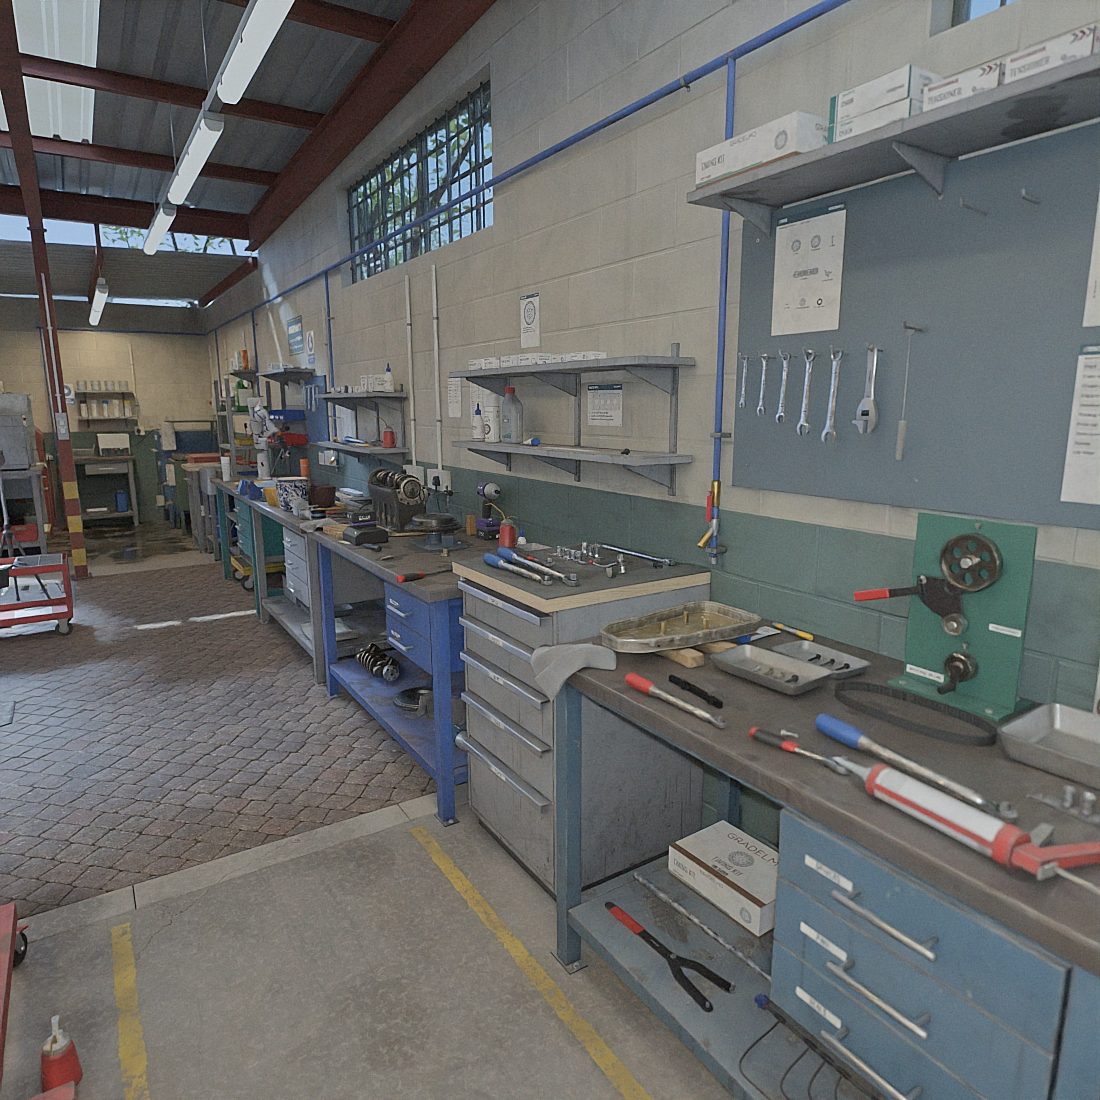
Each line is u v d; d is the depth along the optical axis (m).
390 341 4.410
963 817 1.040
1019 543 1.442
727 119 2.030
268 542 5.411
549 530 3.127
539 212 2.934
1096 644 1.455
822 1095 1.452
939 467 1.649
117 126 5.044
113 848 2.584
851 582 1.911
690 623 1.989
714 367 2.232
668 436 2.439
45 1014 1.874
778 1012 1.650
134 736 3.451
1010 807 1.149
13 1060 1.743
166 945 2.113
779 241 1.942
